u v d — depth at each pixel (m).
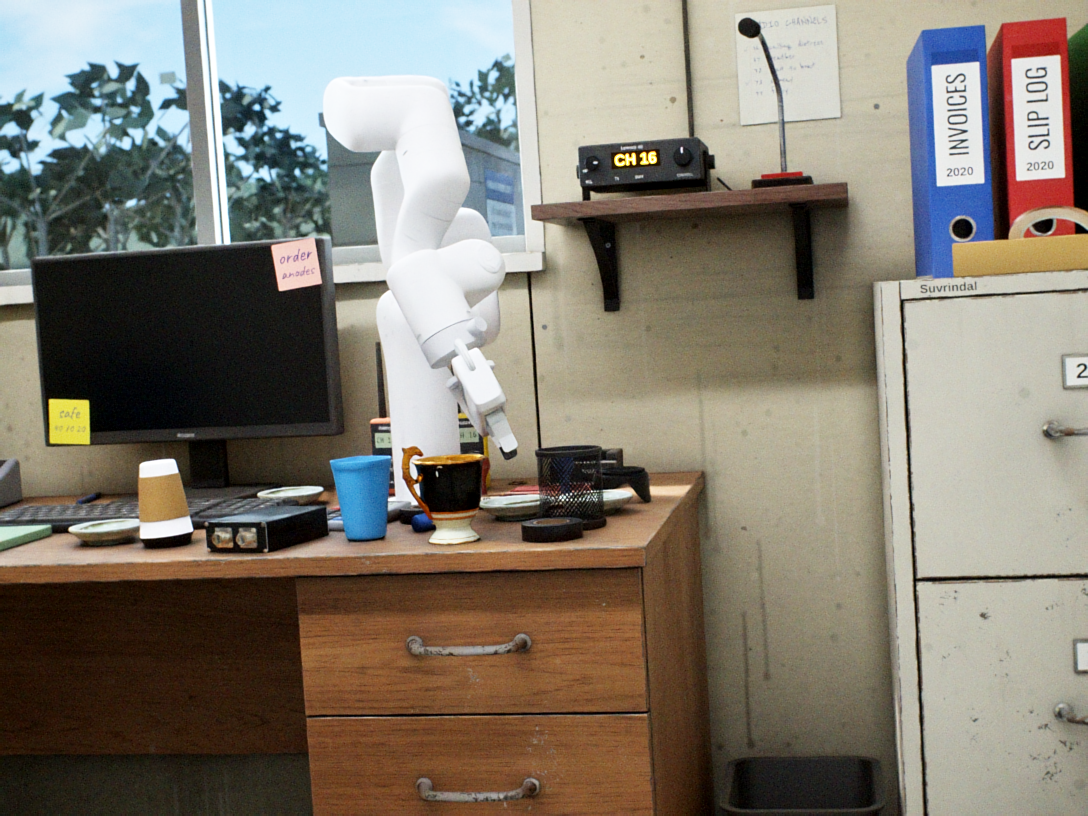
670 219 2.446
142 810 2.687
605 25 2.441
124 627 2.490
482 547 1.814
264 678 2.453
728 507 2.464
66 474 2.665
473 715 1.833
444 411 2.190
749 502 2.457
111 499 2.558
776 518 2.451
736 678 2.482
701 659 2.382
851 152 2.388
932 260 2.014
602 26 2.442
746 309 2.435
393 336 2.174
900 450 1.796
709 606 2.481
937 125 1.998
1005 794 1.804
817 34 2.381
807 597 2.452
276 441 2.592
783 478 2.445
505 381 2.513
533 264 2.459
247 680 2.459
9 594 2.522
